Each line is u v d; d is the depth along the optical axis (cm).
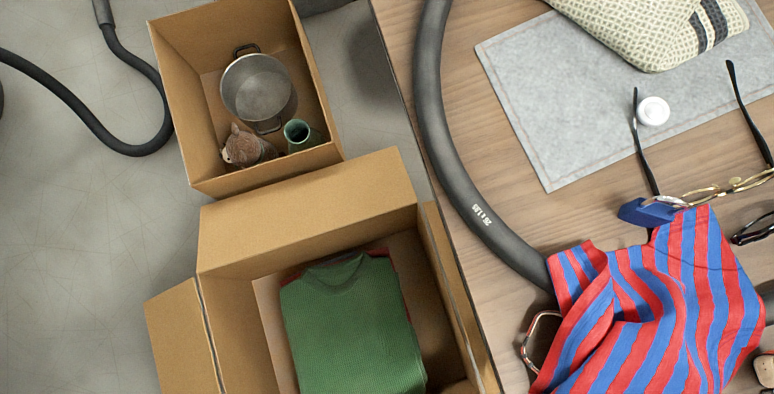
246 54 143.1
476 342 99.4
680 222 61.3
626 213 59.2
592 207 62.1
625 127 63.6
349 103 143.8
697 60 64.9
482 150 63.8
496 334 59.7
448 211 62.5
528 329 59.7
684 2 60.9
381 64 145.6
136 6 150.6
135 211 139.6
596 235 61.5
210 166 128.5
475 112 64.7
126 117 144.6
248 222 109.9
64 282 136.7
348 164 116.9
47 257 138.0
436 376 129.5
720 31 63.7
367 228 114.3
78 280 136.7
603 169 62.9
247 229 108.5
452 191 60.0
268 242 104.5
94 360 132.8
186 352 103.9
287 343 131.9
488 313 60.1
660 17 61.4
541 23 66.4
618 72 64.9
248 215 111.5
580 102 64.3
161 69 117.0
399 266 134.7
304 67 145.6
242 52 141.6
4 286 136.9
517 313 60.1
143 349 133.0
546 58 65.5
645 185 62.4
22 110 145.6
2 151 143.6
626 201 62.1
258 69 143.3
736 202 61.8
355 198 108.5
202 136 130.1
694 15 64.0
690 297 58.0
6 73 147.7
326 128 142.2
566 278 56.5
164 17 119.2
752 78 64.3
